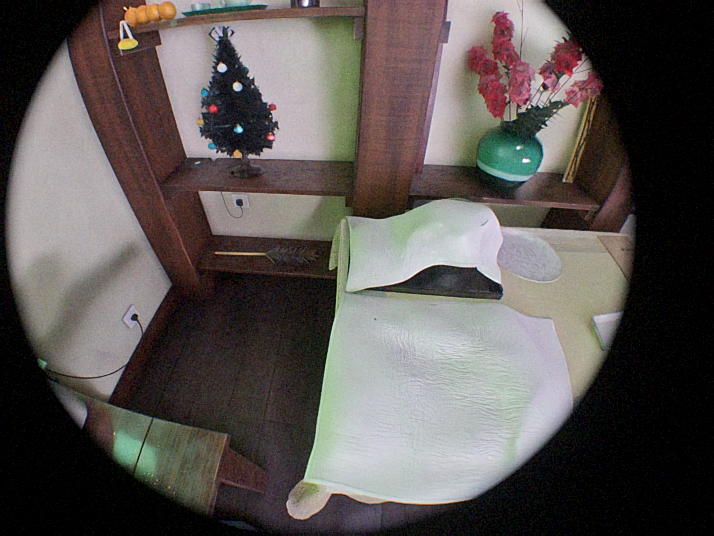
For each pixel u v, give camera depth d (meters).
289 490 0.928
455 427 0.484
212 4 0.905
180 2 0.901
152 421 0.550
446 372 0.569
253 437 1.083
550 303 0.730
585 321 0.671
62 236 0.862
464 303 0.711
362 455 0.463
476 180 1.115
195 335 1.461
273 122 1.027
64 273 0.871
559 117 1.021
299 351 1.394
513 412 0.483
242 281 1.757
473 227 0.707
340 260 0.888
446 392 0.536
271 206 1.476
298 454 1.036
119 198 1.138
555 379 0.551
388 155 0.935
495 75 0.892
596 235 0.947
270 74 1.055
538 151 0.885
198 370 1.309
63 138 0.835
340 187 1.082
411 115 0.842
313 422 1.133
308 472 0.464
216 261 1.476
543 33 0.836
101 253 1.049
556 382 0.545
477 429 0.476
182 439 0.525
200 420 1.128
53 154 0.801
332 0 0.875
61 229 0.857
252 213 1.520
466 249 0.705
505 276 0.818
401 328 0.643
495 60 0.867
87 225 0.974
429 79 0.769
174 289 1.570
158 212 1.209
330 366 0.581
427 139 1.072
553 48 0.861
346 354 0.589
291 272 1.409
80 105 0.887
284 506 0.880
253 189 1.092
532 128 0.841
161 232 1.291
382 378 0.548
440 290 0.755
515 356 0.559
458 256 0.714
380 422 0.493
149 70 0.991
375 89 0.805
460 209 0.750
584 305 0.713
